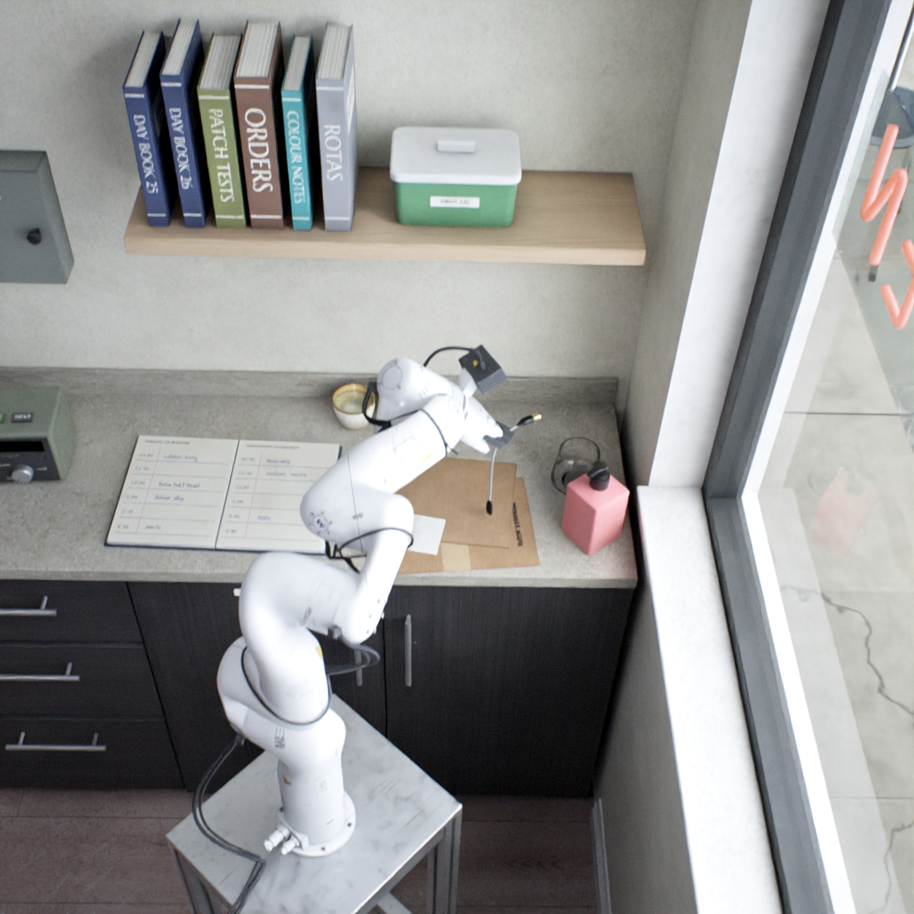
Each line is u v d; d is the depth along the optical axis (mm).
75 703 2355
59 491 2160
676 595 1949
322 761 1656
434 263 2132
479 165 1813
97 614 2139
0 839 2632
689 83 1834
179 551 2072
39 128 1929
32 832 2645
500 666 2269
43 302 2191
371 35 1817
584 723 2422
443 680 2303
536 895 2583
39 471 2139
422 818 1896
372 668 2271
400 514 1497
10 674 2228
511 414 2338
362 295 2184
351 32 1762
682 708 1800
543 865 2631
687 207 1832
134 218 1856
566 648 2227
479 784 2605
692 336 1866
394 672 2282
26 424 2088
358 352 2285
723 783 1715
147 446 2228
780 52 1520
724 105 1606
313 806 1757
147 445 2230
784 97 1566
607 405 2365
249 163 1760
